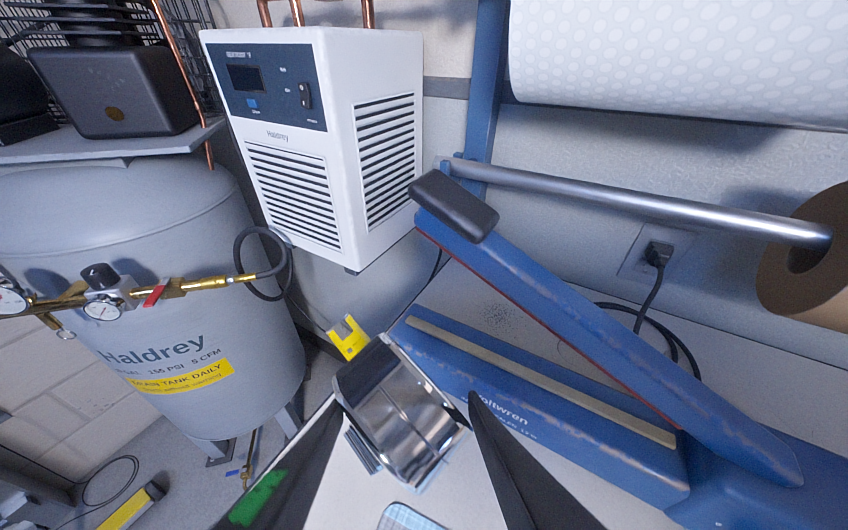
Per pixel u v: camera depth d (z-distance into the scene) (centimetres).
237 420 91.1
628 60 22.1
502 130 50.8
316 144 40.9
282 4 59.9
